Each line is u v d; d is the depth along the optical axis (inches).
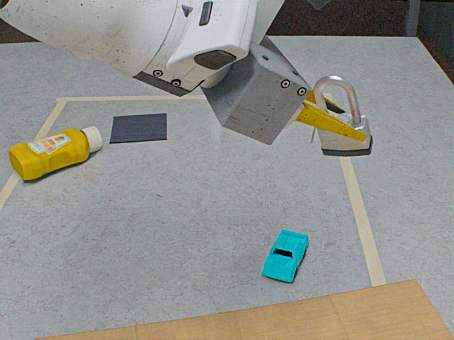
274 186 33.83
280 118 18.81
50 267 28.15
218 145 38.04
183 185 34.14
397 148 37.23
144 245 29.52
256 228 30.52
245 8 16.05
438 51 147.42
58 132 40.20
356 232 29.98
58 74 49.35
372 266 27.69
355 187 33.51
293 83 18.09
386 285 26.33
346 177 34.44
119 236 30.18
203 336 24.07
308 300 25.71
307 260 28.25
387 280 26.82
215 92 19.14
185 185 34.13
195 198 32.98
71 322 25.01
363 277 27.07
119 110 42.87
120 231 30.54
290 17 172.52
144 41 16.63
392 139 38.25
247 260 28.37
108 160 36.77
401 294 25.78
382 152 36.83
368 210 31.59
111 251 29.15
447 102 42.99
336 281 26.91
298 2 186.45
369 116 41.15
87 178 35.02
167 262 28.37
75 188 34.12
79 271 27.88
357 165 35.57
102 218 31.54
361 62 49.97
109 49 16.63
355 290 26.14
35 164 33.87
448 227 30.06
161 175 35.12
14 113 43.08
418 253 28.38
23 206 32.64
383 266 27.67
